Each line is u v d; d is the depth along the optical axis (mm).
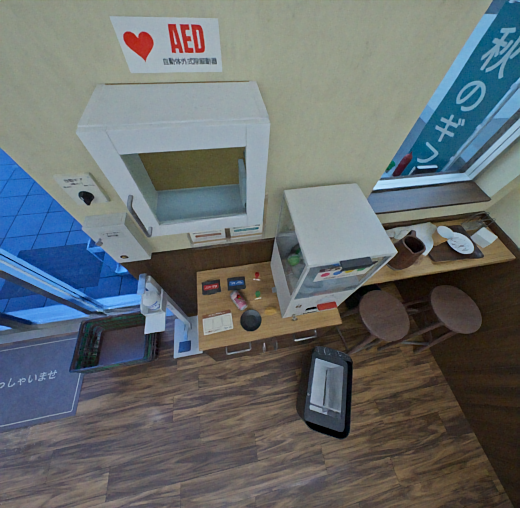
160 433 1493
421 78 616
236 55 498
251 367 1733
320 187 840
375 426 1575
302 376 1586
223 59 500
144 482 1365
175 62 485
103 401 1570
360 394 1674
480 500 1401
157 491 1348
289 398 1637
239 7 436
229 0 425
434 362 1823
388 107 671
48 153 600
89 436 1466
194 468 1410
